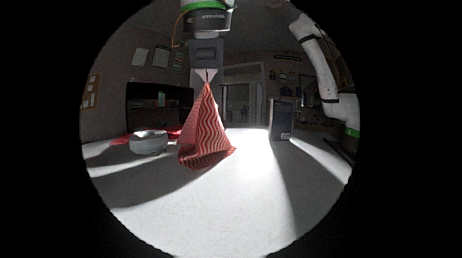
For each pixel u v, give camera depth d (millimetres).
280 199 100
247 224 68
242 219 78
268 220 66
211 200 118
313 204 51
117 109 635
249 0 281
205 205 107
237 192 137
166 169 189
